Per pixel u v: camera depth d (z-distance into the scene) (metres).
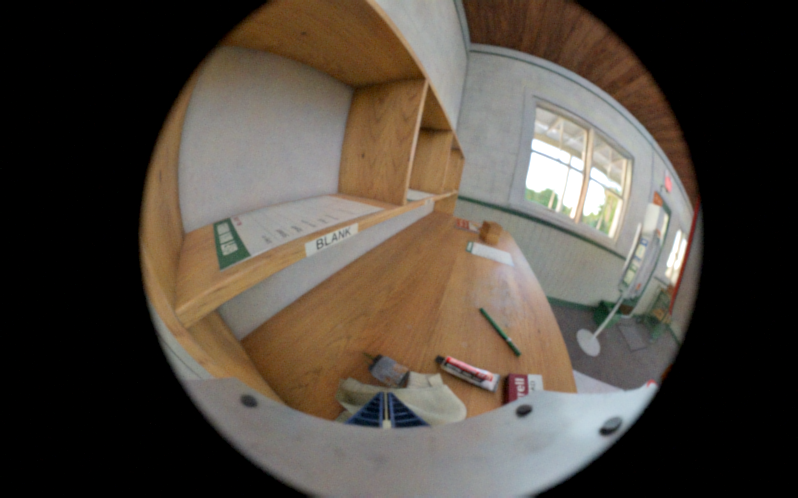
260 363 0.107
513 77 0.892
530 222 1.328
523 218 1.343
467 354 0.229
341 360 0.179
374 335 0.241
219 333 0.052
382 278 0.397
